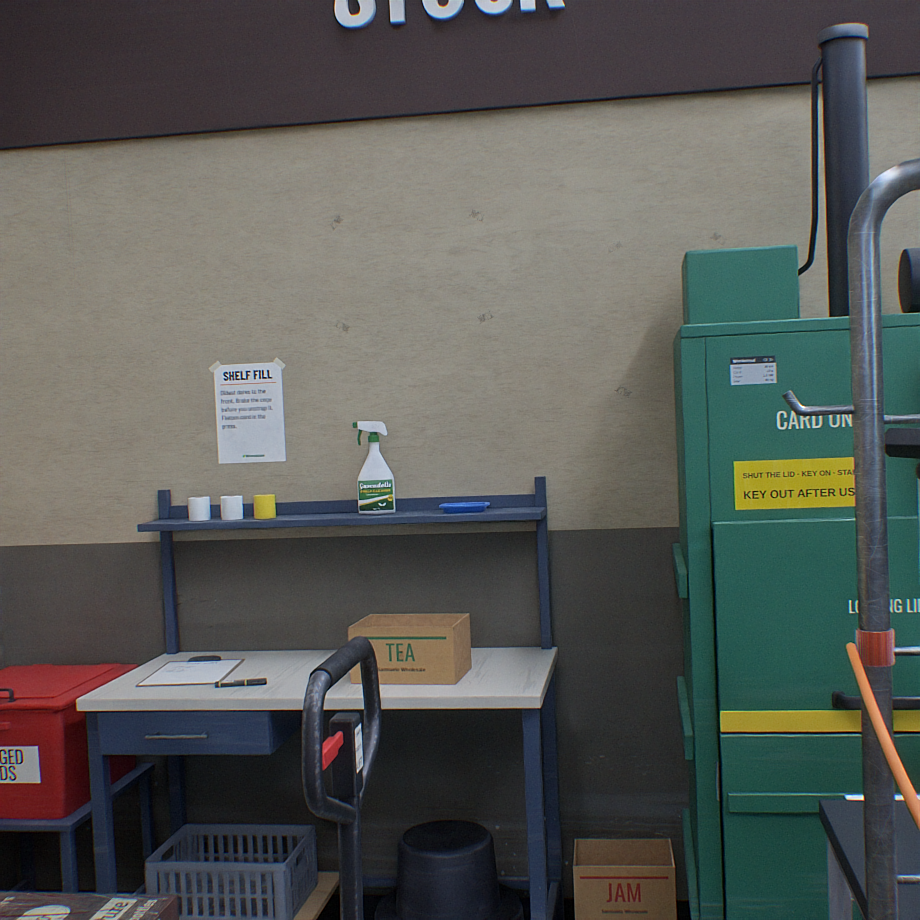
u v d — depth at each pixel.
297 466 3.597
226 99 3.543
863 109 2.921
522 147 3.452
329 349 3.565
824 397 2.691
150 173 3.620
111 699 3.072
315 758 1.487
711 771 2.769
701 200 3.386
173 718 3.057
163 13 3.559
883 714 0.977
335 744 1.582
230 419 3.620
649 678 3.473
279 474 3.607
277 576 3.623
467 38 3.430
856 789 2.688
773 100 3.344
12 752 3.186
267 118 3.528
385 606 3.578
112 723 3.083
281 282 3.577
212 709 3.033
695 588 2.754
